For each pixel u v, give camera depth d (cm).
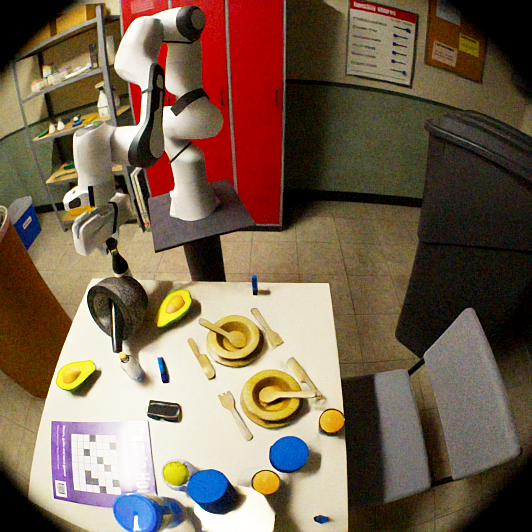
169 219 101.1
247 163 173.8
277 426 53.8
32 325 99.8
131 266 191.9
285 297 78.4
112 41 133.3
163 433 53.0
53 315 117.0
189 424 54.9
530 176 53.1
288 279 182.6
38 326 103.7
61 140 195.2
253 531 33.1
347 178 226.3
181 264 192.5
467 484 86.5
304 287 80.7
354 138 200.6
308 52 155.2
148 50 50.9
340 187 232.9
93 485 41.6
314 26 140.3
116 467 45.7
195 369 64.1
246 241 207.2
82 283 181.1
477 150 65.3
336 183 230.4
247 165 174.8
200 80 73.0
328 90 175.0
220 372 63.7
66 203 53.3
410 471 64.0
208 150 167.4
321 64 161.0
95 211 61.5
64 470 42.4
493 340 143.1
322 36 145.3
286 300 77.7
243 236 211.0
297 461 45.3
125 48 48.6
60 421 50.9
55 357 115.5
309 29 142.3
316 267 189.4
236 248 202.4
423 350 133.7
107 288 60.2
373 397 82.9
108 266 192.3
